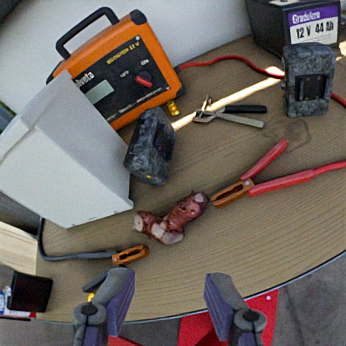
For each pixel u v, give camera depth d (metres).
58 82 0.256
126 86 0.401
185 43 0.514
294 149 0.279
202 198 0.286
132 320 0.253
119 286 0.071
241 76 0.420
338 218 0.201
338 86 0.287
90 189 0.305
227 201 0.275
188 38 0.502
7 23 0.304
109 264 0.323
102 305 0.058
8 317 0.601
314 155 0.258
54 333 0.857
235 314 0.055
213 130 0.373
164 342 0.908
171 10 0.422
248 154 0.314
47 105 0.224
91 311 0.051
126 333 1.019
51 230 0.447
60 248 0.399
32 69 0.446
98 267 0.330
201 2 0.412
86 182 0.291
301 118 0.298
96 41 0.310
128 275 0.083
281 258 0.216
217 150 0.345
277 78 0.368
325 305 0.658
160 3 0.400
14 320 0.677
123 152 0.405
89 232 0.383
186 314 0.229
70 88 0.288
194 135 0.388
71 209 0.351
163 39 0.492
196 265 0.262
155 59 0.367
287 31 0.309
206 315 0.904
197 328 0.881
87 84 0.371
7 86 0.450
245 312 0.055
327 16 0.263
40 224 0.467
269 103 0.345
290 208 0.242
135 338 0.980
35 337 0.724
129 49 0.335
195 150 0.367
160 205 0.340
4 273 0.791
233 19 0.464
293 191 0.250
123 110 0.450
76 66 0.334
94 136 0.321
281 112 0.323
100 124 0.351
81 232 0.393
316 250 0.198
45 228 0.464
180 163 0.368
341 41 0.335
